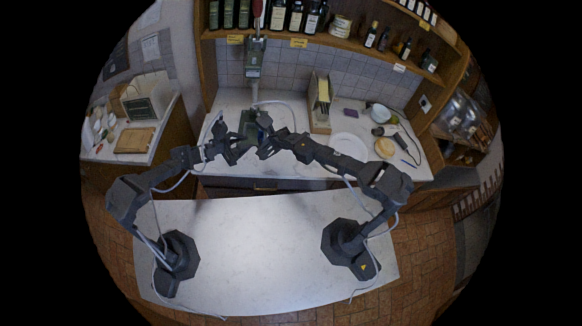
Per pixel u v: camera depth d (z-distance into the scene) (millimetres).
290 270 661
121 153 792
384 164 452
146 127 891
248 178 932
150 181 367
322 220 784
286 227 748
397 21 735
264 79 1138
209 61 853
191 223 688
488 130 981
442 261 1604
